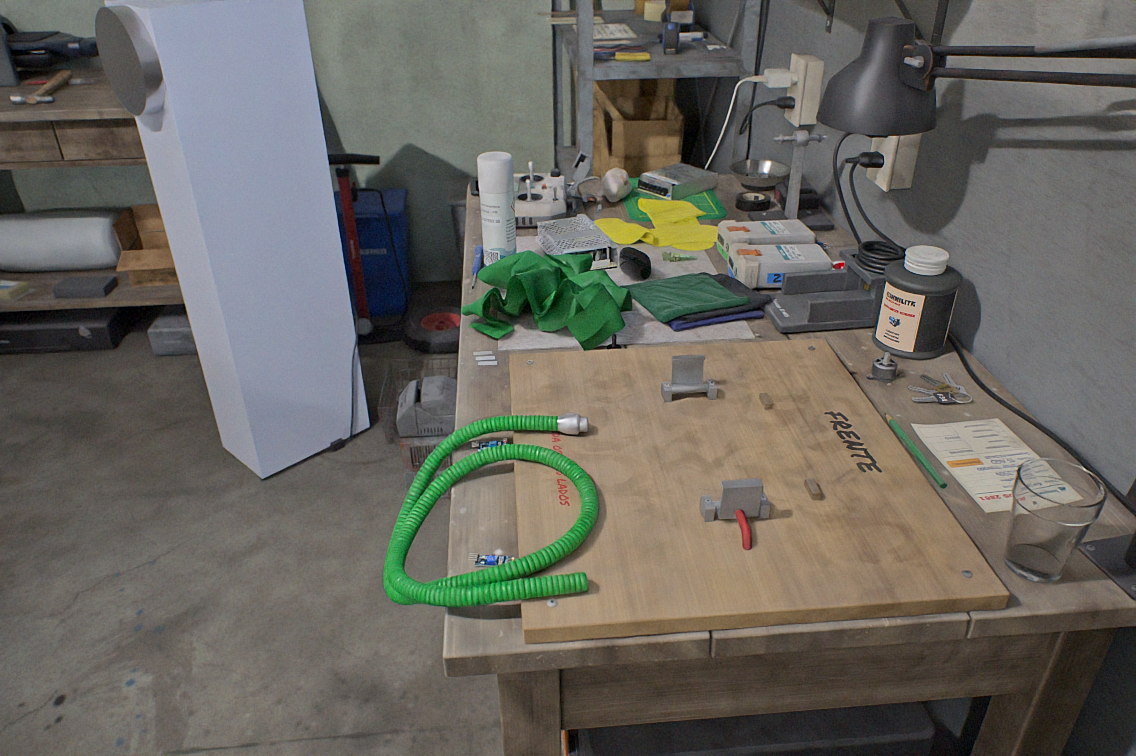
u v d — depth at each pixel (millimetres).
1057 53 761
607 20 2478
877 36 990
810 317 1120
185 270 1988
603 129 2316
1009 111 991
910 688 819
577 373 1014
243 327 1980
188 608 1808
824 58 1538
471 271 1323
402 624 1763
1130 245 811
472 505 834
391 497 2123
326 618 1780
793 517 785
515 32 2820
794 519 783
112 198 2984
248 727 1554
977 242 1073
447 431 2038
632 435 902
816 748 945
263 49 1787
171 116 1714
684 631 690
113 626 1767
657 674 777
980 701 1124
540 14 2589
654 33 2272
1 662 1689
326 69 2829
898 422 951
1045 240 938
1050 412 945
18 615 1796
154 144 1830
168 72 1668
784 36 1743
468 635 691
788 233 1321
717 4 2245
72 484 2182
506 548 780
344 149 2967
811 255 1246
